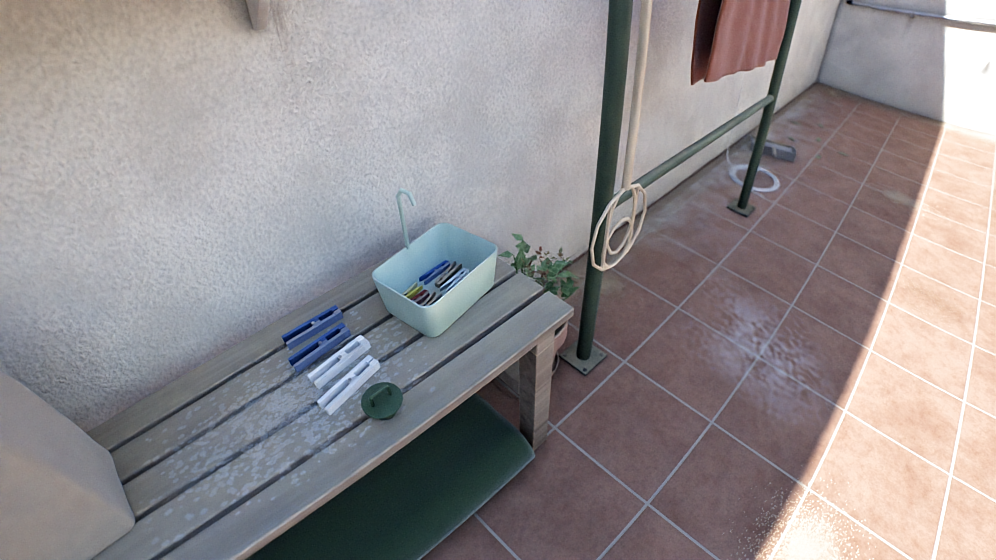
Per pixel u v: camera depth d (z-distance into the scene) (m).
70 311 0.607
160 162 0.622
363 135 0.864
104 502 0.500
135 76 0.545
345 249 0.960
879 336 1.313
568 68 1.177
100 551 0.515
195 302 0.764
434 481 0.974
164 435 0.661
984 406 1.086
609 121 0.862
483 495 0.977
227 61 0.627
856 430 1.076
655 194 1.914
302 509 0.582
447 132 1.005
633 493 1.020
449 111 0.981
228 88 0.648
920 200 1.923
